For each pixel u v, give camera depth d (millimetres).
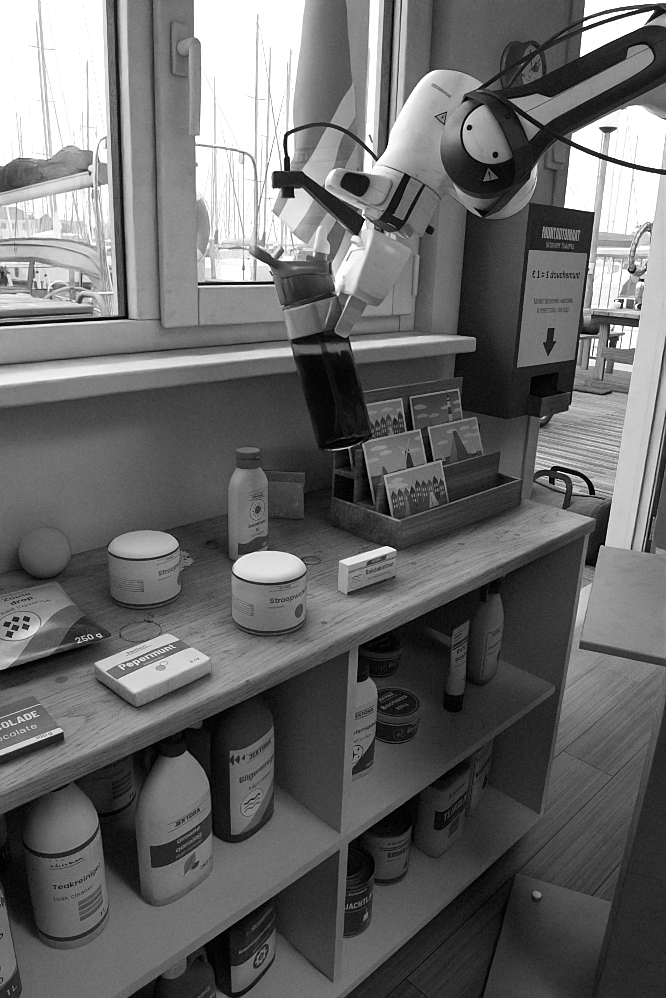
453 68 1424
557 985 1241
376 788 1153
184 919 909
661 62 707
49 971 830
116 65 1043
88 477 1101
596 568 1085
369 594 1013
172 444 1191
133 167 1073
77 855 823
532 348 1591
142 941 876
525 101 720
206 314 1201
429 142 819
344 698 990
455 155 741
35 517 1057
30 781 639
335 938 1127
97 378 964
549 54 1628
